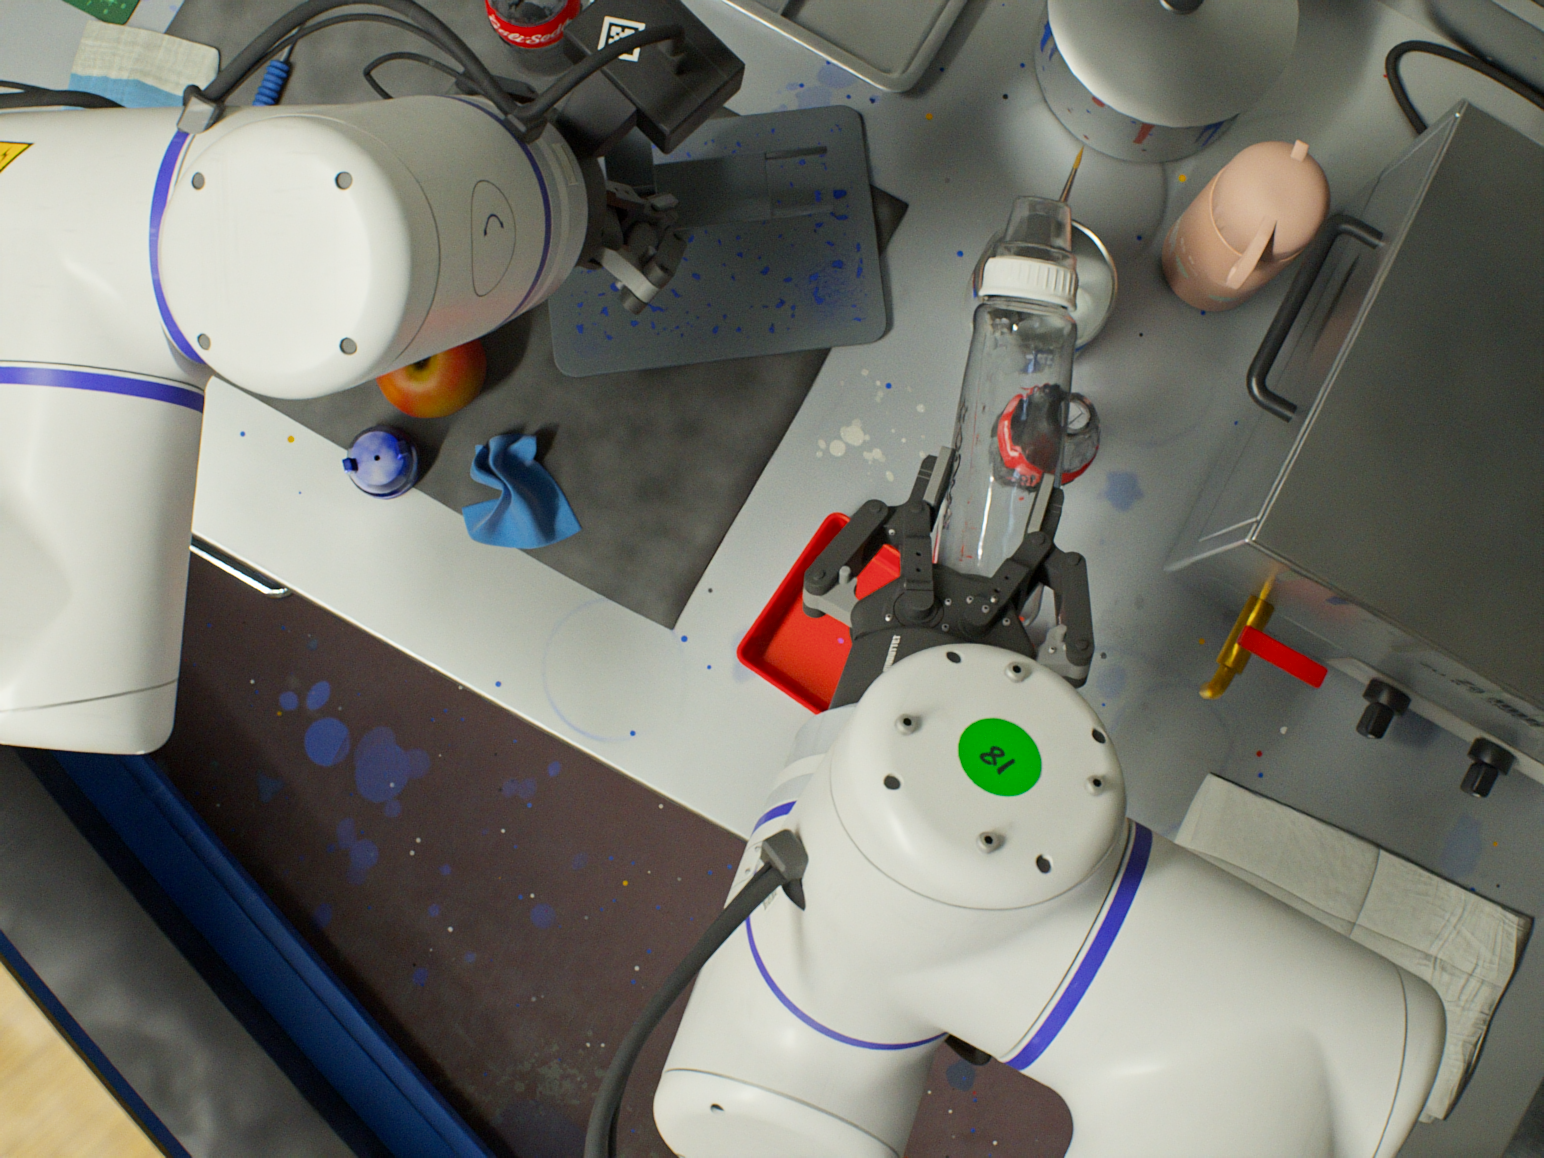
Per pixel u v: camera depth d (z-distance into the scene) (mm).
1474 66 1352
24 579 840
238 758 2230
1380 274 1103
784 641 1334
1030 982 804
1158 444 1344
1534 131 1356
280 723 2232
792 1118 867
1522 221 1100
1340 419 1094
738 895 811
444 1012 2215
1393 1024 809
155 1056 1964
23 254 857
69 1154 1357
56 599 847
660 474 1340
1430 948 1323
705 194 1218
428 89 1354
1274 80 1244
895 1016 846
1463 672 1108
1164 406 1345
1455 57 1352
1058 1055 814
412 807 2227
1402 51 1352
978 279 1248
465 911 2221
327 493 1342
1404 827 1331
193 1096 1962
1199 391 1346
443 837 2225
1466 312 1098
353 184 783
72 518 851
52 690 847
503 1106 2210
